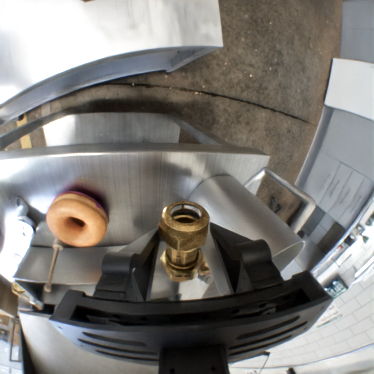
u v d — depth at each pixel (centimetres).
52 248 23.1
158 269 25.1
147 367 15.0
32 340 10.1
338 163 116.1
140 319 5.8
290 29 75.5
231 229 17.4
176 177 24.6
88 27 18.4
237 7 62.0
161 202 26.2
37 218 19.6
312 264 156.2
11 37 11.2
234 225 17.6
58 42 17.6
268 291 6.2
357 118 90.2
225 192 22.5
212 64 80.7
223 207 20.4
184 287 50.5
